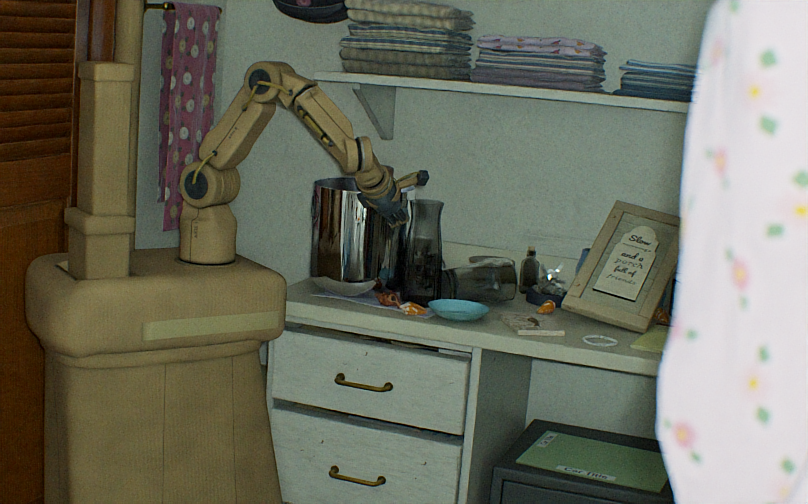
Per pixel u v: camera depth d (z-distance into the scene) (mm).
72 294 1792
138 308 1847
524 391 2356
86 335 1805
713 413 437
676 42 2161
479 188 2383
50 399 1939
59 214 2193
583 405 2357
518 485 2058
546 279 2208
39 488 2228
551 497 2034
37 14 2048
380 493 2079
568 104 2274
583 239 2305
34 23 2035
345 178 2255
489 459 2147
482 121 2358
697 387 440
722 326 431
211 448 1960
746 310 424
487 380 2041
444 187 2416
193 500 1953
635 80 1988
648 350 1876
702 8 2127
